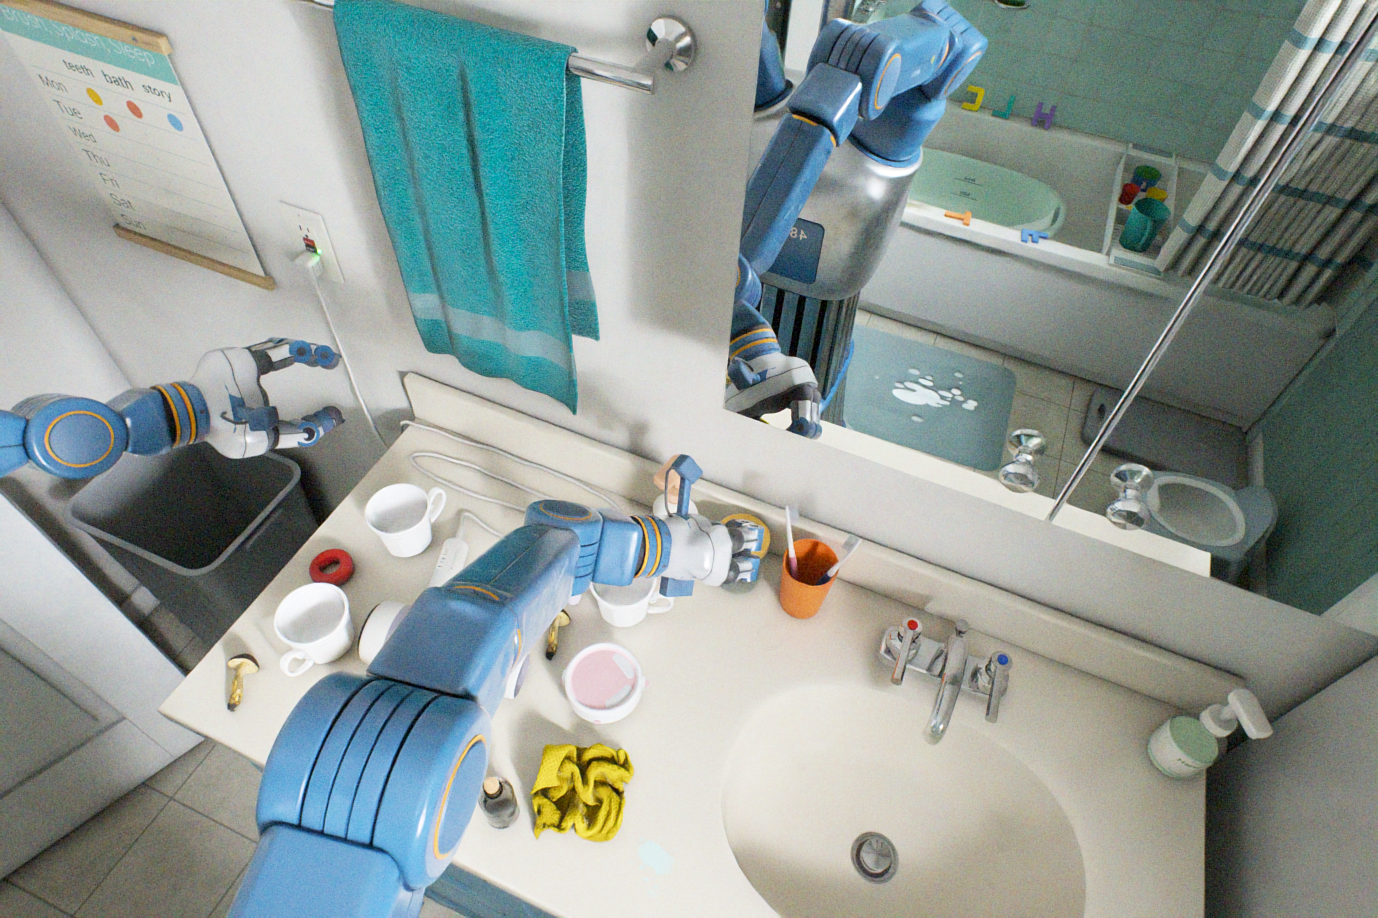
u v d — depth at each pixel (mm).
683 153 817
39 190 1345
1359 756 870
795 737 1157
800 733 1157
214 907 1623
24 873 1649
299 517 1678
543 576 604
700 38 727
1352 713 903
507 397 1236
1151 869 964
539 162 777
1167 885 954
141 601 1969
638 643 1112
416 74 757
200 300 1392
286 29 905
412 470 1275
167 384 758
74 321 1602
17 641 1359
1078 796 1012
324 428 881
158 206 1233
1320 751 933
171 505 1769
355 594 1136
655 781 998
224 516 1911
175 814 1726
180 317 1462
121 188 1237
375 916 395
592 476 1255
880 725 1139
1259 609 940
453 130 793
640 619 1122
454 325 995
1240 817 1041
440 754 418
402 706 438
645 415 1136
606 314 1025
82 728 1554
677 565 785
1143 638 1053
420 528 1133
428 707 441
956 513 1028
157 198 1219
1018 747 1048
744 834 1086
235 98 1014
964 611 1125
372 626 1012
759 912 914
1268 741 1038
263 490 1775
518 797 978
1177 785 1027
